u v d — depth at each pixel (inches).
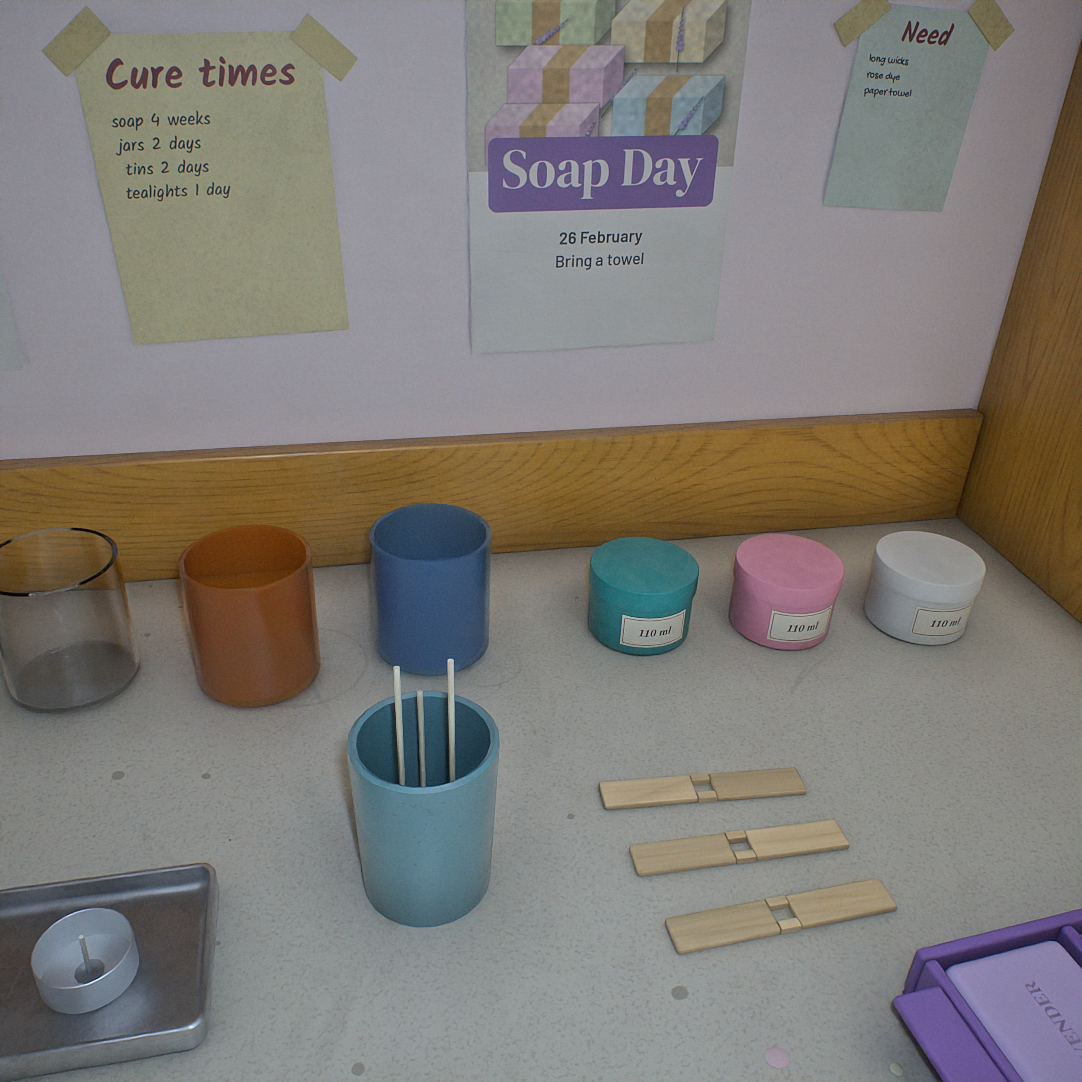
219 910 17.97
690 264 26.28
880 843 19.98
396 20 22.13
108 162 22.17
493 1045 15.98
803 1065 15.90
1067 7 25.17
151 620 25.43
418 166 23.77
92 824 19.57
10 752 21.18
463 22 22.43
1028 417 28.39
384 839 16.81
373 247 24.50
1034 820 20.70
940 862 19.62
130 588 26.63
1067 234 26.41
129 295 23.67
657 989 16.96
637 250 25.78
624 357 27.42
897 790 21.29
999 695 24.22
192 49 21.42
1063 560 27.45
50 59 20.95
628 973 17.20
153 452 25.68
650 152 24.59
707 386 28.42
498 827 19.93
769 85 24.57
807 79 24.69
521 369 26.95
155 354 24.68
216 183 22.85
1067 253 26.46
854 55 24.64
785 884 19.00
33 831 19.36
